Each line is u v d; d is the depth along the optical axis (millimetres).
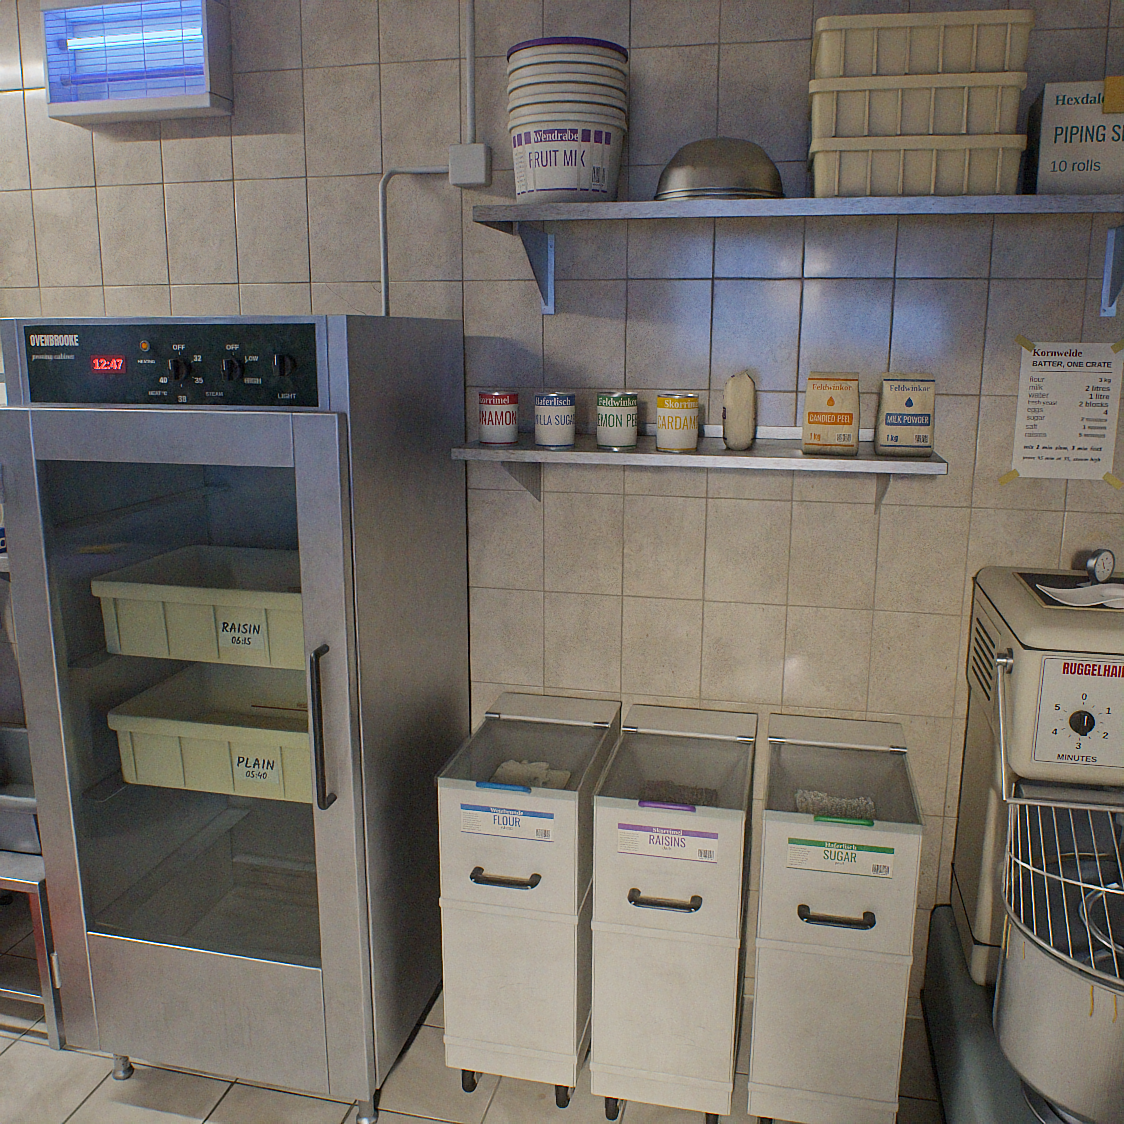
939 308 2243
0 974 2733
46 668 2055
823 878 1984
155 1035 2186
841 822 1905
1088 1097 1588
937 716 2423
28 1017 2560
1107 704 1751
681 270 2349
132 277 2656
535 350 2460
